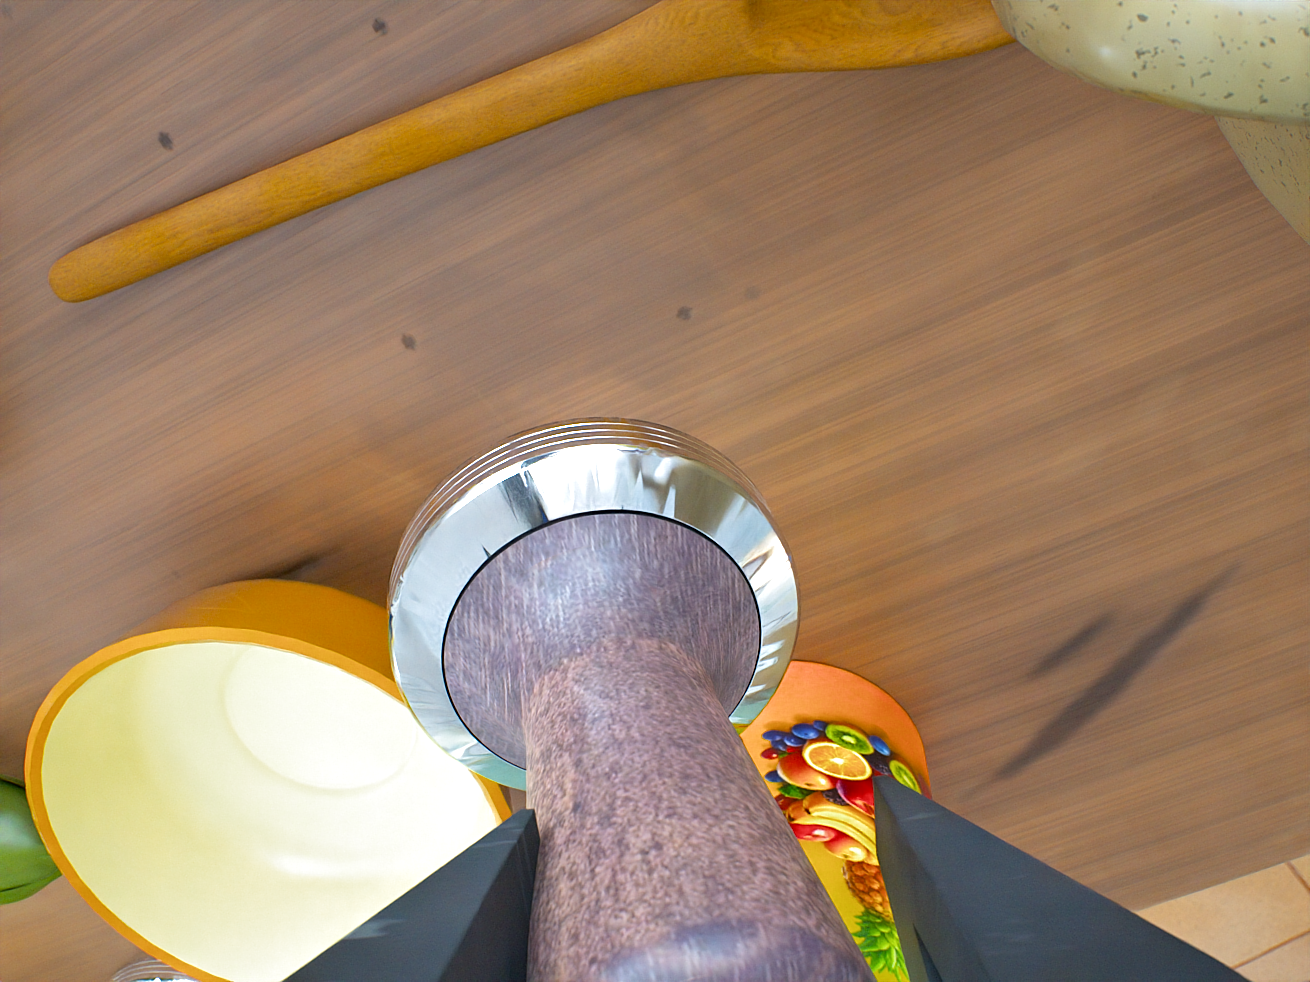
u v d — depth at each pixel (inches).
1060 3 5.01
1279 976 68.94
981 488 12.68
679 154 11.42
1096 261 11.55
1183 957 4.58
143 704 13.84
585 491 7.92
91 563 13.92
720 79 11.09
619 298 12.08
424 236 11.95
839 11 10.46
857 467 12.68
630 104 11.25
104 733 13.46
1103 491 12.59
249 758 14.52
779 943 5.50
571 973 5.60
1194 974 4.47
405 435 12.91
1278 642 13.21
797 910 5.71
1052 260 11.58
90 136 11.72
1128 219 11.35
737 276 11.89
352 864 14.68
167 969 16.48
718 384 12.40
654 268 11.92
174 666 13.76
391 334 12.42
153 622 12.13
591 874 6.00
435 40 11.12
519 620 7.85
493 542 7.93
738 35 10.41
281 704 14.17
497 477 7.93
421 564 8.05
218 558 13.75
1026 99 10.95
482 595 7.96
